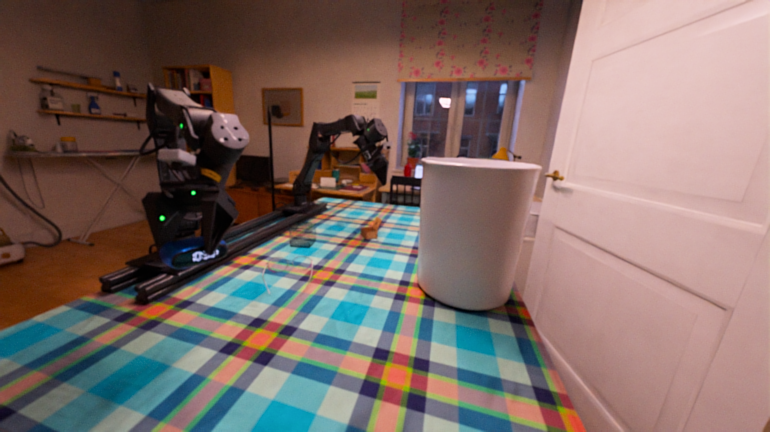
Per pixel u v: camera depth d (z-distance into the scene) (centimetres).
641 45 88.7
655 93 82.7
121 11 303.1
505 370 48.6
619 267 92.3
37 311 167.7
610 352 93.7
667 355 75.7
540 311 134.9
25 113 243.9
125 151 291.1
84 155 250.9
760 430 56.8
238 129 47.1
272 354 49.7
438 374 47.1
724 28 66.6
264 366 47.0
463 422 39.1
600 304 98.8
